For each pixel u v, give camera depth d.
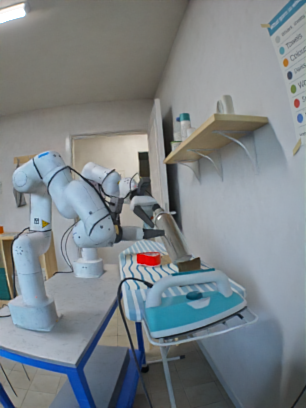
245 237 0.934
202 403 0.931
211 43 1.017
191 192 1.685
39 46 1.493
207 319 0.517
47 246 0.715
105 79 2.292
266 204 0.768
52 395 0.984
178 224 2.157
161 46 1.760
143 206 0.972
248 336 0.862
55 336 0.543
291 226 0.629
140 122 2.930
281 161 0.660
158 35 1.594
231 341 1.033
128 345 1.679
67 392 0.759
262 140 0.754
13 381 1.032
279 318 0.656
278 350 0.625
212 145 1.051
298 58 0.478
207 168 1.331
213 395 0.986
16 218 2.717
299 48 0.459
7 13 0.946
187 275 0.548
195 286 0.758
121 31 1.503
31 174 0.606
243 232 0.951
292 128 0.583
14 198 2.720
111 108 2.892
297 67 0.494
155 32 1.550
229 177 1.057
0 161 2.704
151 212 7.917
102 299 0.831
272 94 0.647
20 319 0.569
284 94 0.587
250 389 0.755
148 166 7.943
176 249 0.786
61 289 0.933
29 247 0.607
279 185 0.683
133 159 4.182
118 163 4.170
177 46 1.607
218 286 0.564
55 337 0.537
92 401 0.444
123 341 1.745
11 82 1.938
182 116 1.299
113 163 4.160
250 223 0.889
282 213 0.675
